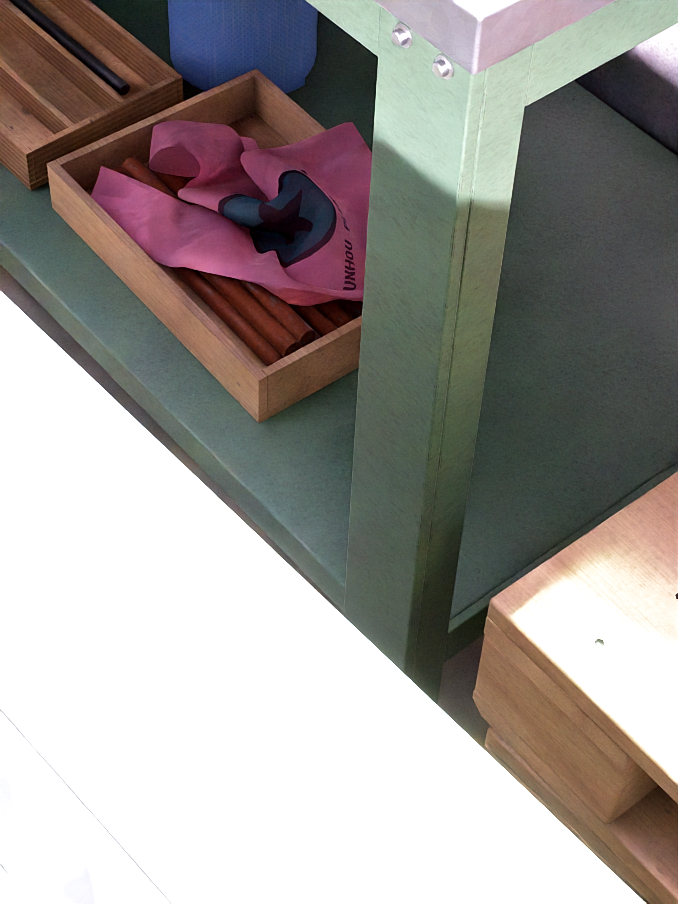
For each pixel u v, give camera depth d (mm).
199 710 551
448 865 521
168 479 609
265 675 560
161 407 1653
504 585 1527
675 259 1794
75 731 500
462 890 516
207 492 606
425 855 522
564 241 1805
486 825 529
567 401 1666
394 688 559
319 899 512
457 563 1410
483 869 520
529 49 1016
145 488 606
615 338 1721
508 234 1808
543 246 1799
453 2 941
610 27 1061
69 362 642
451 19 950
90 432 621
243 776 537
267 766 539
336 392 1664
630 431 1646
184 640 567
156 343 1695
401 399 1247
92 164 1792
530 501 1589
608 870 521
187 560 587
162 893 510
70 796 529
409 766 541
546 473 1610
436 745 546
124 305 1726
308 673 561
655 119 1950
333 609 577
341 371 1668
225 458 1608
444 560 1389
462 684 1698
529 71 1031
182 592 579
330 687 558
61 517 597
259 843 523
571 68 1061
